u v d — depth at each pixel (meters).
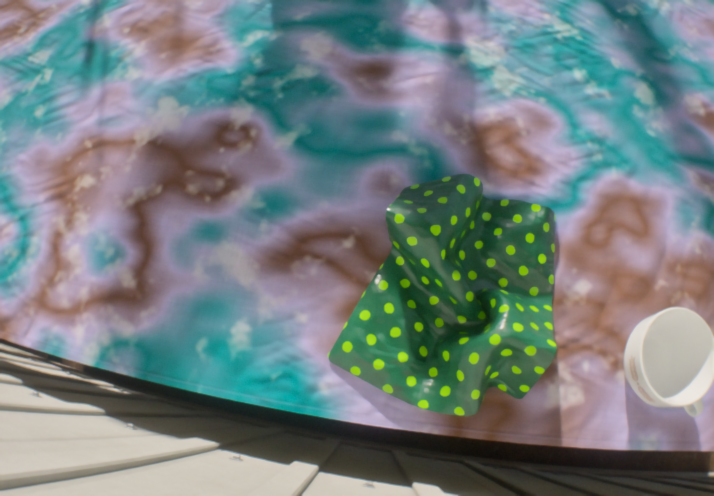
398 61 0.746
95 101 0.740
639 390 0.534
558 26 0.770
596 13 0.782
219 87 0.738
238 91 0.734
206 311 0.632
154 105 0.732
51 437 0.369
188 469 0.422
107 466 0.320
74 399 0.685
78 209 0.681
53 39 0.793
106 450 0.363
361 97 0.725
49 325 0.627
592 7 0.787
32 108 0.744
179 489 0.336
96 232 0.669
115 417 0.633
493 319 0.577
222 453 0.575
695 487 0.797
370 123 0.711
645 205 0.666
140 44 0.774
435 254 0.575
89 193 0.688
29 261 0.657
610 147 0.696
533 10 0.781
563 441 0.571
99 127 0.724
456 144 0.699
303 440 1.014
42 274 0.651
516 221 0.635
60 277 0.649
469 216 0.614
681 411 0.574
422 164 0.690
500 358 0.554
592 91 0.727
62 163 0.706
